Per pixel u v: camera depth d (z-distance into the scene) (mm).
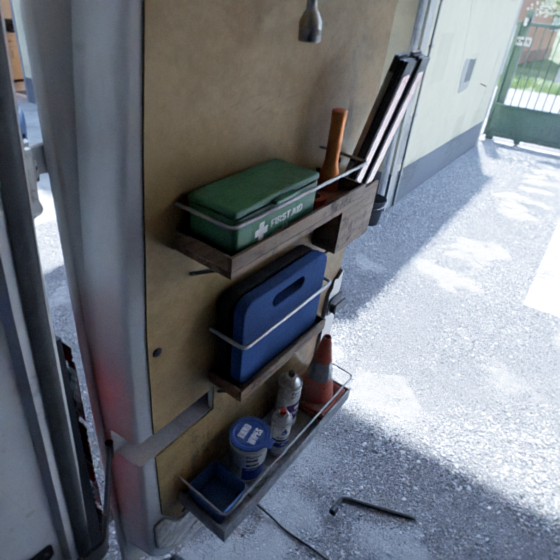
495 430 2394
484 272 3852
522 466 2230
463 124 6241
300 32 669
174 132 626
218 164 725
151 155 612
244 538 1833
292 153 879
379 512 1968
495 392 2641
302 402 1357
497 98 7590
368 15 887
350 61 906
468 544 1881
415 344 2964
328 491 2035
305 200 781
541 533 1943
